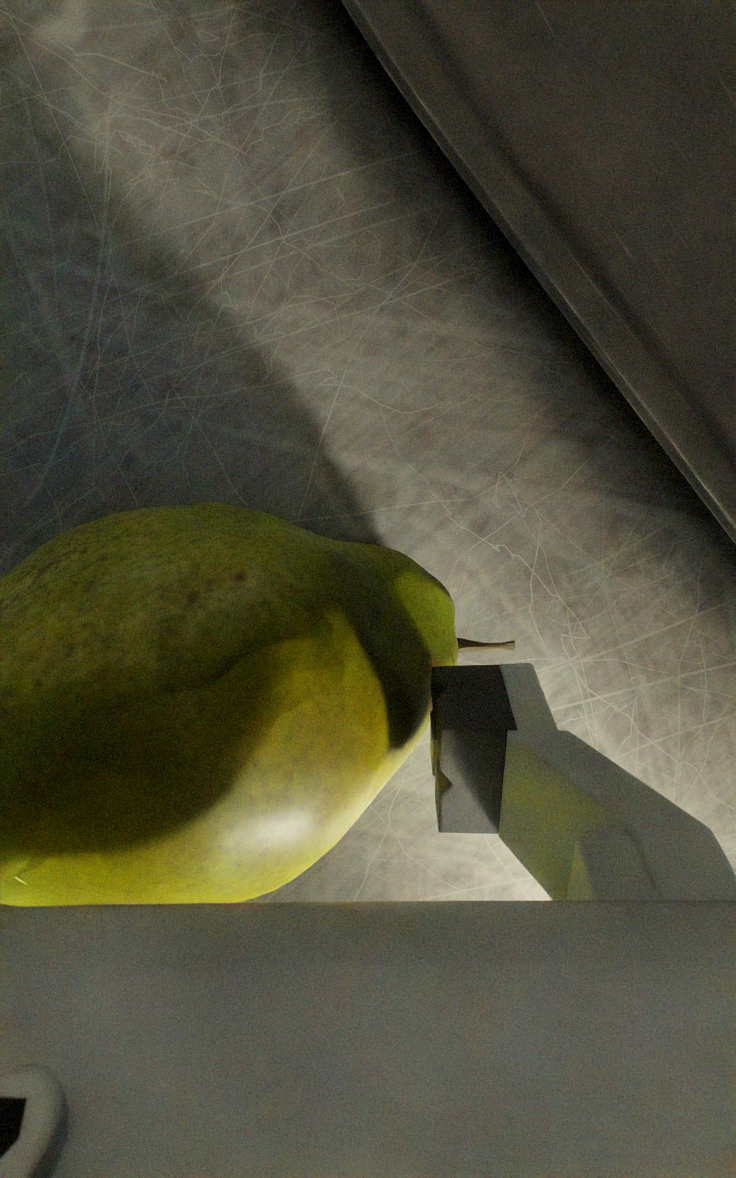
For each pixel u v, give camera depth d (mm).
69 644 79
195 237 140
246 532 98
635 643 153
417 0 133
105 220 139
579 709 153
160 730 76
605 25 137
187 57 137
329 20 138
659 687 154
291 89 139
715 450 128
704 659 154
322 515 147
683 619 153
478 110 122
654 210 141
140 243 140
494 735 86
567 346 146
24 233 139
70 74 137
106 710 76
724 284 143
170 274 141
